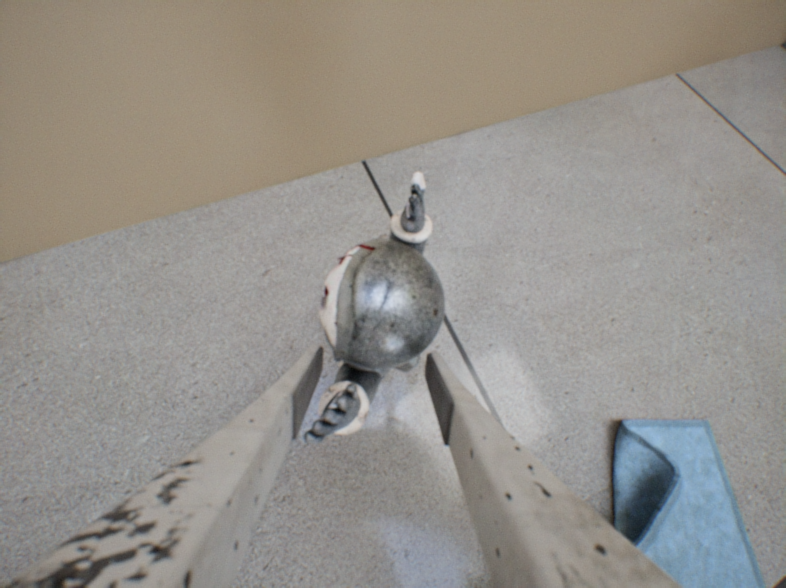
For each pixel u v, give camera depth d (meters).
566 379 0.218
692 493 0.194
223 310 0.216
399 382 0.208
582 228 0.270
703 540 0.184
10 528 0.163
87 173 0.187
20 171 0.171
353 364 0.099
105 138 0.174
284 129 0.217
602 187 0.290
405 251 0.092
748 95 0.366
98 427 0.183
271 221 0.247
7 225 0.195
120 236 0.231
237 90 0.181
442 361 0.096
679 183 0.301
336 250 0.242
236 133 0.205
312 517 0.175
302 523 0.174
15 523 0.164
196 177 0.222
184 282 0.222
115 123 0.170
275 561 0.167
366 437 0.193
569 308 0.239
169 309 0.214
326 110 0.218
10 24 0.123
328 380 0.204
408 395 0.205
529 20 0.221
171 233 0.236
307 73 0.189
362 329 0.083
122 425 0.185
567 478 0.194
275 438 0.058
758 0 0.311
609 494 0.192
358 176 0.271
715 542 0.185
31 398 0.186
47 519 0.165
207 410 0.192
